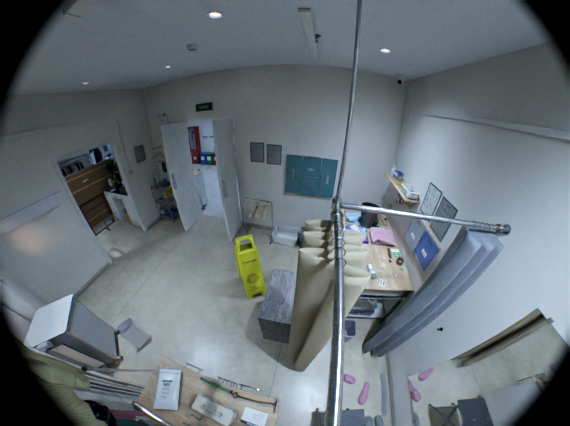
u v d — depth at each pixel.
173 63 1.424
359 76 1.925
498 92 0.588
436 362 0.806
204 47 1.159
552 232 0.345
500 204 0.644
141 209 2.927
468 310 0.725
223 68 2.056
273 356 1.549
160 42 0.856
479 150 0.811
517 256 0.497
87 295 1.588
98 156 3.775
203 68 1.896
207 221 3.600
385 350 1.356
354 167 2.608
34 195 1.000
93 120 1.594
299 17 0.761
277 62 1.905
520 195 0.516
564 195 0.306
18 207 0.836
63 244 1.378
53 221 1.245
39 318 0.623
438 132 1.297
